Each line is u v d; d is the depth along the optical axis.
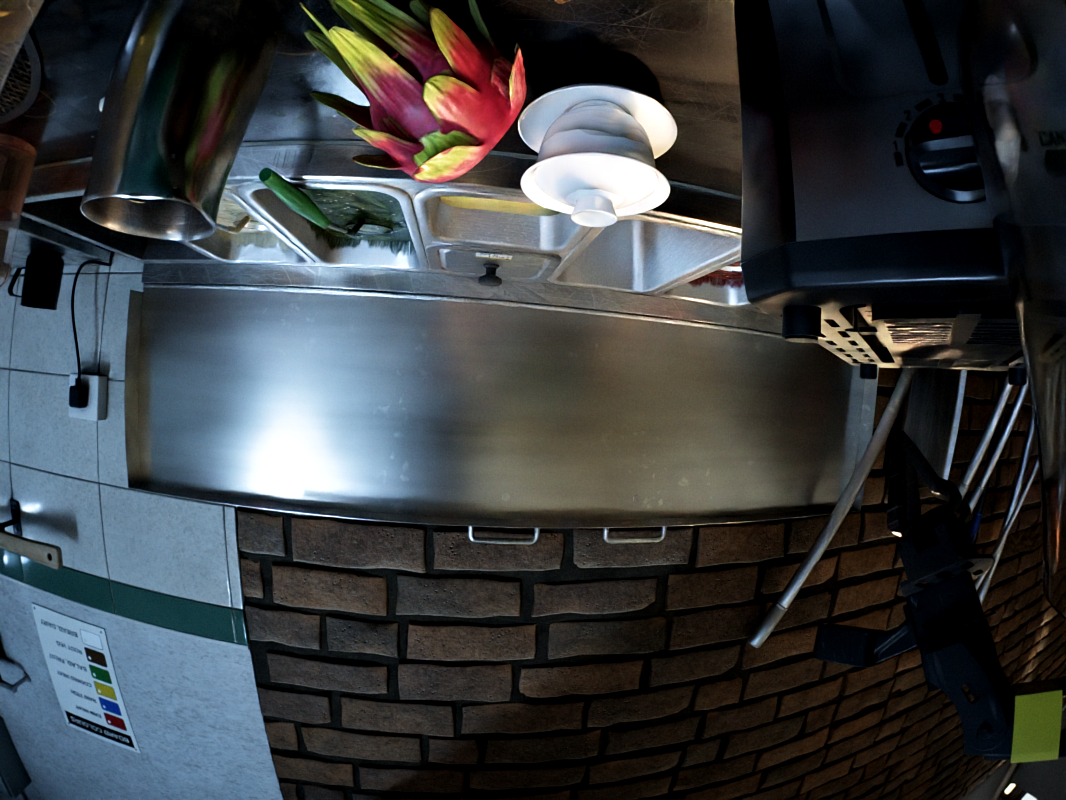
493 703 0.773
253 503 0.653
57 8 0.120
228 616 0.674
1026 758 0.112
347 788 0.714
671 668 0.826
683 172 0.381
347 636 0.718
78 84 0.192
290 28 0.201
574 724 0.790
